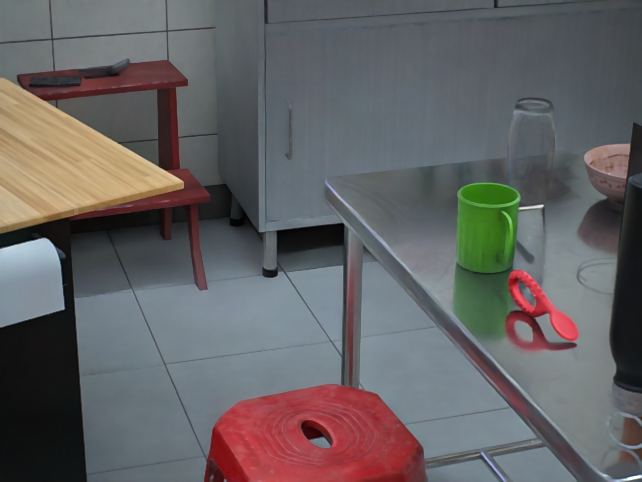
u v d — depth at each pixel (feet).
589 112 12.107
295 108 11.169
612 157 7.040
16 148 8.291
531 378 5.242
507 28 11.542
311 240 12.493
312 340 10.735
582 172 7.253
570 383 5.210
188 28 12.132
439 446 9.359
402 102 11.440
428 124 11.594
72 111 12.107
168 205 11.181
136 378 10.159
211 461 6.988
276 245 11.688
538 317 5.710
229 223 12.832
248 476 6.389
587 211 6.764
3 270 6.911
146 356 10.469
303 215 11.572
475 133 11.765
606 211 6.766
